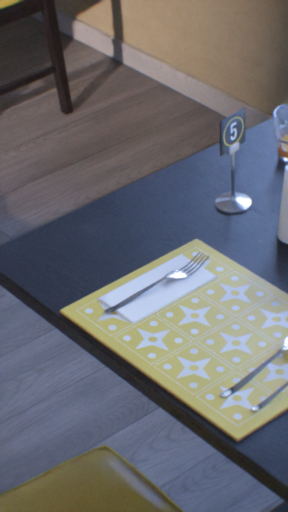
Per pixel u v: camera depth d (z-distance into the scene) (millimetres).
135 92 4123
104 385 2998
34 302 2018
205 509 2667
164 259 2076
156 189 2251
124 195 2240
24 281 2053
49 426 2893
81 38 4422
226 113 3964
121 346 1905
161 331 1929
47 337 3149
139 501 2055
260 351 1881
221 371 1850
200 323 1940
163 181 2271
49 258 2100
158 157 3798
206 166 2305
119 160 3794
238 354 1878
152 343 1908
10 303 3265
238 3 3739
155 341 1911
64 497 2067
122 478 2099
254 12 3700
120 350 1898
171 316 1957
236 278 2026
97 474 2107
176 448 2819
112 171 3747
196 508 2670
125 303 1979
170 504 2064
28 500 2068
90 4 4329
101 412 2924
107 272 2063
